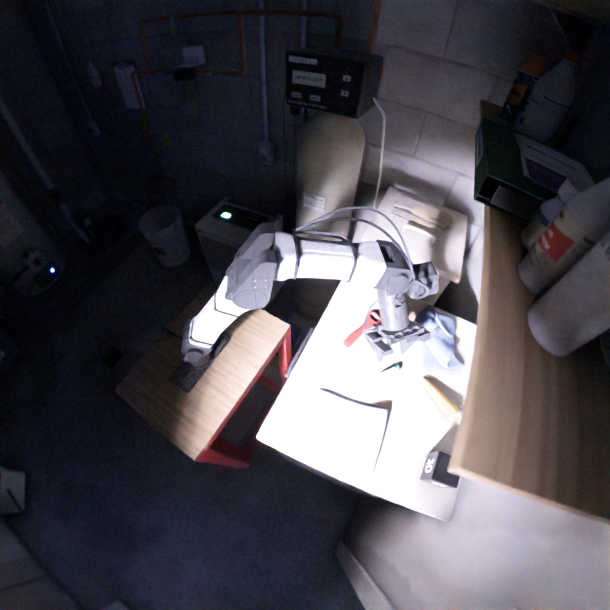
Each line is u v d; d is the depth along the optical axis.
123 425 1.340
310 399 0.624
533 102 0.412
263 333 0.785
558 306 0.199
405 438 0.579
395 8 0.665
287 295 1.882
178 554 1.018
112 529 1.036
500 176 0.310
